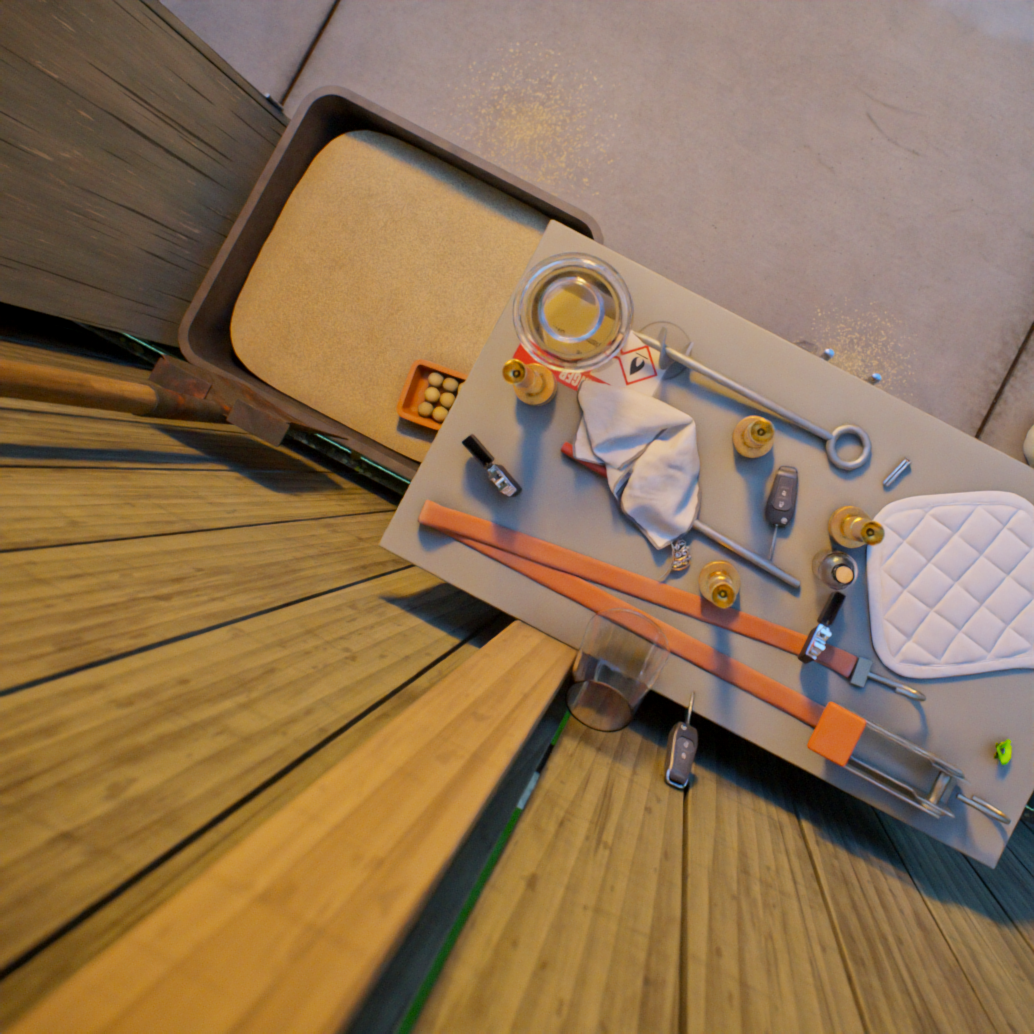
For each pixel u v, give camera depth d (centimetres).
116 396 96.1
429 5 179.2
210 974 30.1
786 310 177.2
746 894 73.9
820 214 177.9
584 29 179.1
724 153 178.3
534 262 98.8
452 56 178.9
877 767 95.8
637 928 60.0
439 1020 42.6
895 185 178.1
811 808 107.0
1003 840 96.7
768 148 178.3
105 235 135.7
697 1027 52.4
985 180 178.2
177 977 29.3
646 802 82.7
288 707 65.2
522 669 80.9
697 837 80.4
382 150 161.5
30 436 94.8
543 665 85.5
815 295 177.3
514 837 63.6
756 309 177.2
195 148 144.8
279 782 55.0
